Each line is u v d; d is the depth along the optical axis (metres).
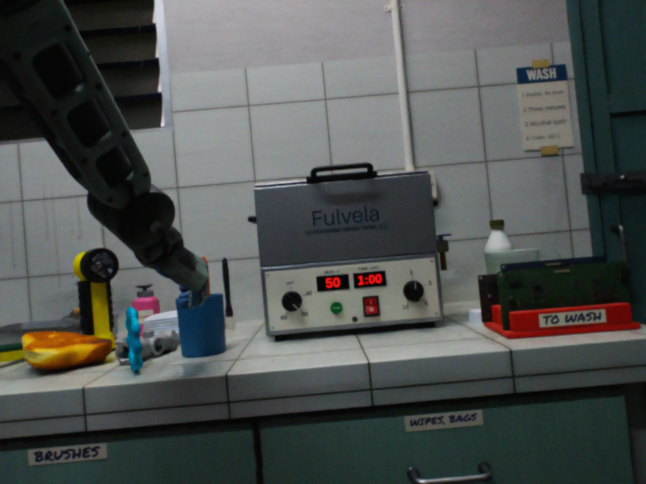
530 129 1.372
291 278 0.974
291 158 1.368
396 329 1.001
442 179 1.369
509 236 1.366
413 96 1.375
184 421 0.737
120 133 0.546
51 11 0.438
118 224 0.604
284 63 1.378
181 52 1.377
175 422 0.737
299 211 0.979
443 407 0.748
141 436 0.744
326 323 0.972
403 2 1.385
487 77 1.377
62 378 0.808
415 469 0.743
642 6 1.405
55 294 1.354
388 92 1.375
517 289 0.835
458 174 1.370
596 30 1.390
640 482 0.768
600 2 1.404
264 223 0.978
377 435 0.746
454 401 0.754
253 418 0.760
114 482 0.742
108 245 1.359
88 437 0.743
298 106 1.372
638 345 0.744
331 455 0.745
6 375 0.873
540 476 0.746
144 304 1.221
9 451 0.742
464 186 1.369
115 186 0.580
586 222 1.368
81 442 0.743
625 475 0.747
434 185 1.343
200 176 1.365
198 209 1.363
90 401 0.737
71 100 0.490
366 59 1.377
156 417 0.737
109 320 1.034
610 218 1.376
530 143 1.371
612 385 0.765
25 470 0.742
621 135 1.394
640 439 0.770
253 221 1.033
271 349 0.902
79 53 0.474
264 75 1.374
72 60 0.491
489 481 0.745
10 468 0.742
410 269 0.975
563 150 1.373
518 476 0.746
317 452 0.745
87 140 0.534
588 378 0.742
